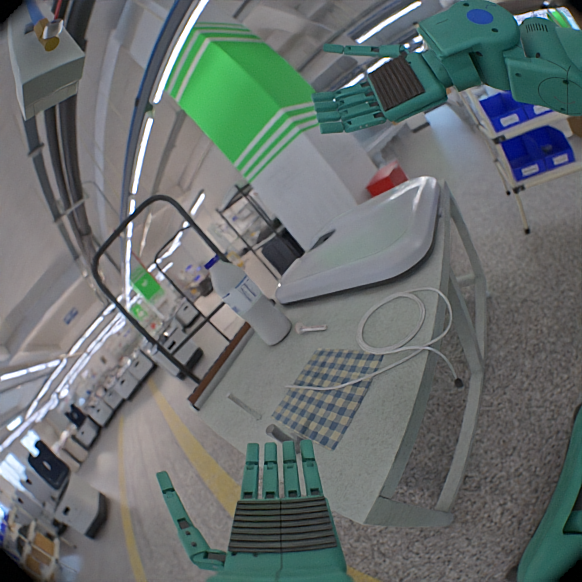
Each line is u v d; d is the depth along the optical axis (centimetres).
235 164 187.6
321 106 26.2
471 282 92.0
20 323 441.5
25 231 283.1
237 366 71.4
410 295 43.4
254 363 65.8
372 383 34.5
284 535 10.7
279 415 42.0
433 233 50.8
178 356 294.7
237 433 45.0
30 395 774.5
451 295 49.1
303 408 39.7
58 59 8.5
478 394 54.9
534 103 11.7
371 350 39.8
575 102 6.4
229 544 9.4
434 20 11.1
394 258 48.2
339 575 5.0
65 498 92.4
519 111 58.9
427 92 18.4
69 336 1077.6
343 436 29.9
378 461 23.4
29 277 391.0
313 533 10.8
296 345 58.8
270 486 17.3
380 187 158.4
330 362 45.2
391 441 24.6
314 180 165.1
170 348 293.0
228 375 70.5
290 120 139.0
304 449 22.4
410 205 60.0
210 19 113.0
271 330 63.9
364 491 21.0
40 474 106.5
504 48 8.2
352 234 70.6
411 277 47.9
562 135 52.2
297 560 8.4
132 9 82.6
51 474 118.1
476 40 9.4
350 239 68.7
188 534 10.2
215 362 74.1
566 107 8.1
